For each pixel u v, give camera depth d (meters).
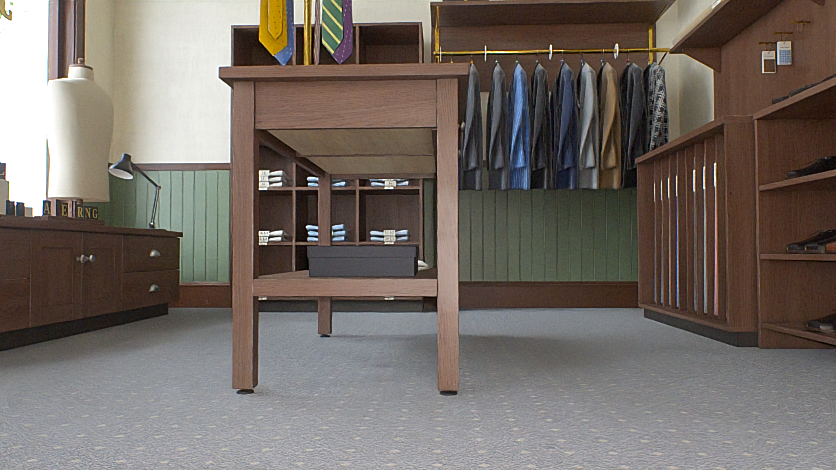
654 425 1.410
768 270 2.532
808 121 2.540
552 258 4.439
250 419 1.470
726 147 2.591
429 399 1.666
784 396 1.690
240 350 1.731
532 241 4.449
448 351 1.707
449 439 1.308
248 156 1.744
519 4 4.109
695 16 4.141
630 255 4.416
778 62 2.923
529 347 2.579
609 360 2.262
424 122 1.736
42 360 2.295
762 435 1.330
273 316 3.881
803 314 2.521
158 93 4.594
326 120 1.748
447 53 4.167
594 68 4.445
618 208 4.431
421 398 1.678
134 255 3.446
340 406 1.593
